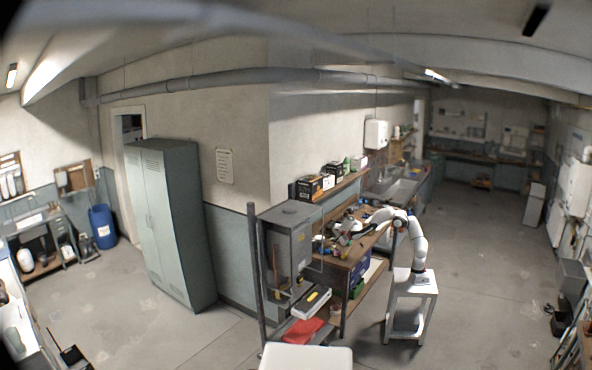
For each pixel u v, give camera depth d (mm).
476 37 1836
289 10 1583
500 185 6995
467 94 6866
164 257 2970
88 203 4154
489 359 2288
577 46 1201
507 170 6798
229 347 2629
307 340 2357
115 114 3660
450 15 1394
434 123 7553
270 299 2279
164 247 2900
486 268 3830
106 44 774
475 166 7255
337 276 2658
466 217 5537
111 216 4245
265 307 2909
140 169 2764
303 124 2673
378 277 3819
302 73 2000
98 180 4278
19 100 2717
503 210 5817
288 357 1578
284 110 2407
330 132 3114
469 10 1219
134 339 2514
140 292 3277
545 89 3708
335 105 3108
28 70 1725
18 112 2748
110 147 4002
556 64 1556
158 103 2986
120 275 3550
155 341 2553
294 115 2534
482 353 2385
